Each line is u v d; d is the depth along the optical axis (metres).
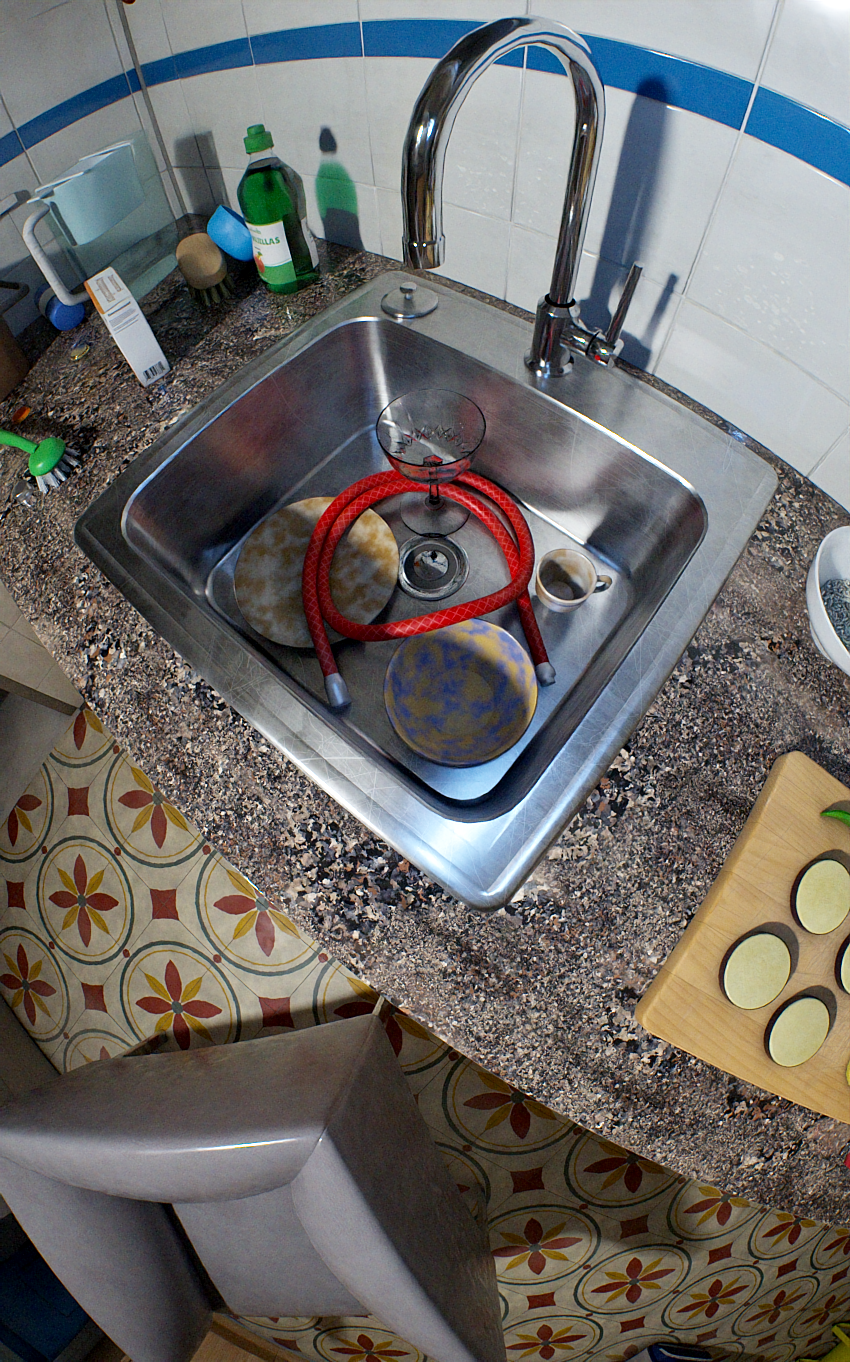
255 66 0.325
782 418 0.432
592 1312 0.760
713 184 0.276
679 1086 0.301
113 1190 0.401
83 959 1.102
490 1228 0.900
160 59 0.320
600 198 0.351
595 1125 0.294
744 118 0.205
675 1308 0.736
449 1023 0.321
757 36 0.129
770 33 0.120
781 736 0.381
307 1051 0.683
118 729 0.380
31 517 0.445
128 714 0.383
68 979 1.080
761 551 0.431
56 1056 1.000
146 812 1.231
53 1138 0.399
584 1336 0.715
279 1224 0.542
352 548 0.610
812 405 0.394
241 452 0.532
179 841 1.213
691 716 0.386
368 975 0.331
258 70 0.331
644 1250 0.848
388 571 0.589
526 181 0.373
